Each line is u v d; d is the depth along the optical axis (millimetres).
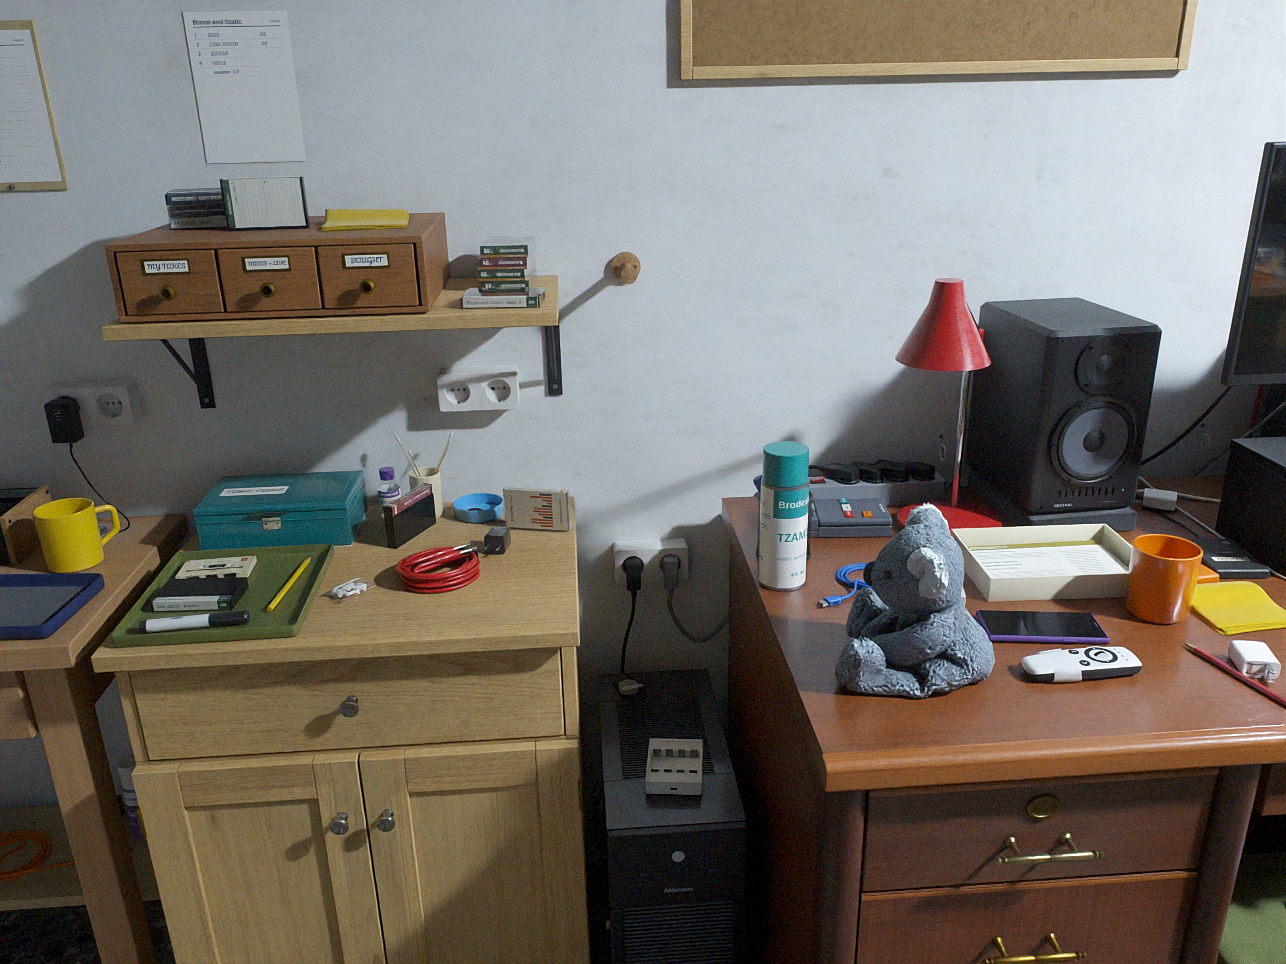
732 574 1786
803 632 1337
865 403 1800
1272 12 1620
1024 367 1570
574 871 1509
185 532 1756
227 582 1460
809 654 1285
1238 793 1144
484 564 1548
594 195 1641
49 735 1421
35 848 1797
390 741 1426
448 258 1649
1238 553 1499
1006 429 1640
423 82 1563
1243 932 1287
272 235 1393
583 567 1871
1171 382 1830
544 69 1569
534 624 1371
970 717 1151
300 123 1569
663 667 1958
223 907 1494
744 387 1773
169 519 1738
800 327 1743
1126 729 1124
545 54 1562
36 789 1949
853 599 1420
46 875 1734
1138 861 1187
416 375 1722
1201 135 1680
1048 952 1227
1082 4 1584
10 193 1574
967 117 1642
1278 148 1315
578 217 1651
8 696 1386
